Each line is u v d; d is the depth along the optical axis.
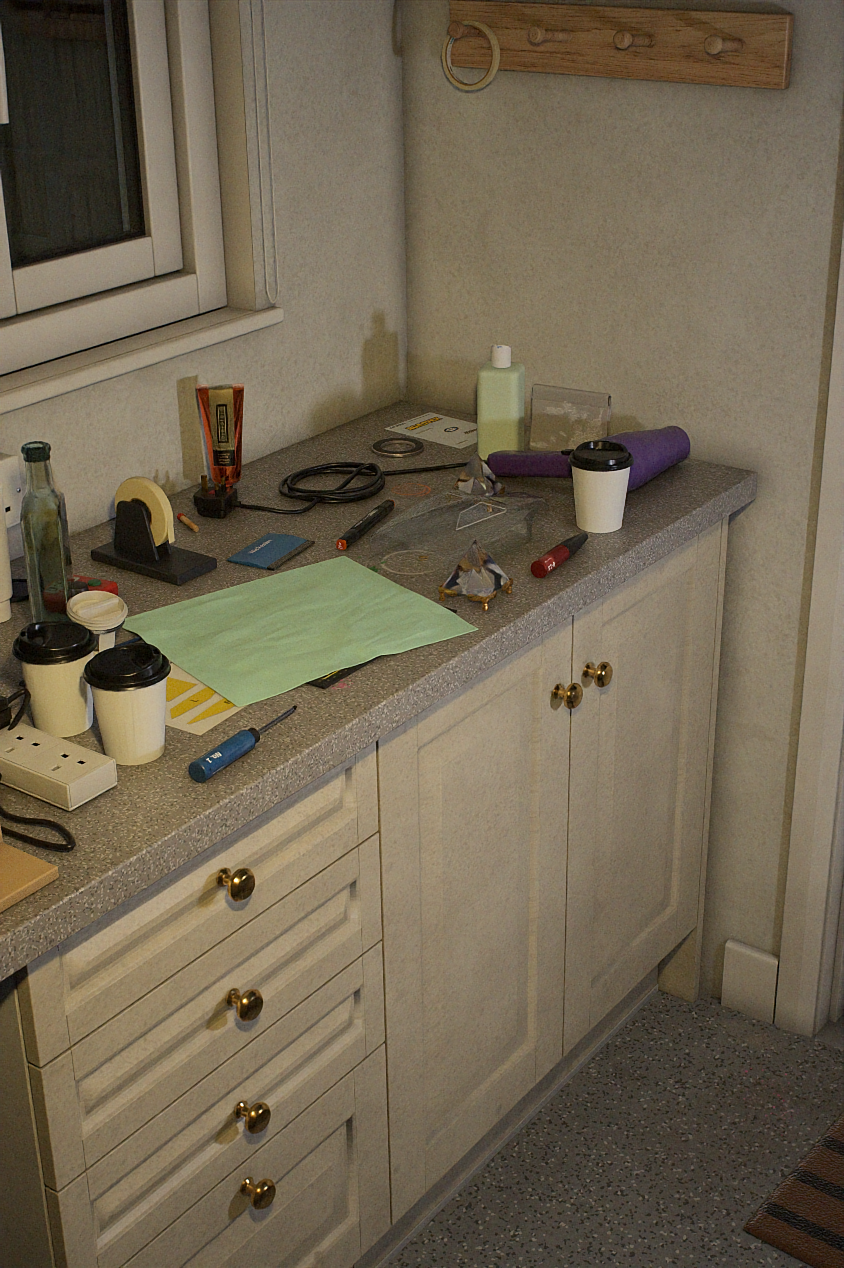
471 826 2.067
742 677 2.557
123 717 1.633
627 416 2.517
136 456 2.282
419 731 1.919
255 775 1.640
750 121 2.247
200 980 1.700
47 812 1.583
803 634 2.469
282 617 1.962
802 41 2.169
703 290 2.373
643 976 2.597
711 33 2.216
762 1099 2.575
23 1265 1.686
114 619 1.818
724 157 2.286
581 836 2.312
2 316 2.137
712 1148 2.480
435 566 2.104
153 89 2.250
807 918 2.625
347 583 2.048
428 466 2.440
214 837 1.598
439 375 2.697
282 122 2.358
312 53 2.374
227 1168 1.817
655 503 2.291
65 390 2.127
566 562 2.109
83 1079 1.603
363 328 2.613
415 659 1.866
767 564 2.464
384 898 1.943
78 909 1.469
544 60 2.373
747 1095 2.583
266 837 1.738
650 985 2.795
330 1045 1.939
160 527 2.084
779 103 2.215
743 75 2.211
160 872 1.546
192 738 1.710
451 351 2.667
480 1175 2.438
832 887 2.596
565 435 2.462
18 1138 1.604
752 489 2.397
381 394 2.690
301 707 1.767
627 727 2.350
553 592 2.026
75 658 1.675
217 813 1.593
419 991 2.057
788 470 2.391
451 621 1.948
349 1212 2.063
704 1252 2.299
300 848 1.790
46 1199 1.620
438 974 2.091
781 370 2.345
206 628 1.944
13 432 2.100
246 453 2.462
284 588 2.046
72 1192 1.617
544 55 2.371
